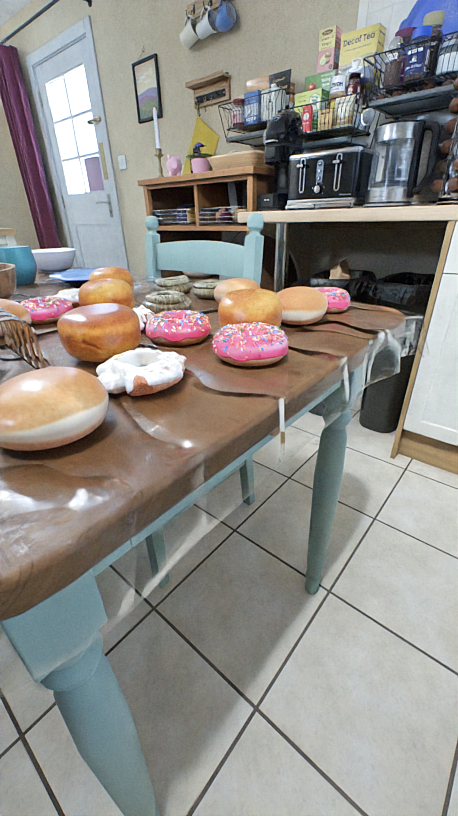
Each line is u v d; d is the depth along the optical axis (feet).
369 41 4.477
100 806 1.984
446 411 4.060
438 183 3.725
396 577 3.193
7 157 11.376
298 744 2.199
